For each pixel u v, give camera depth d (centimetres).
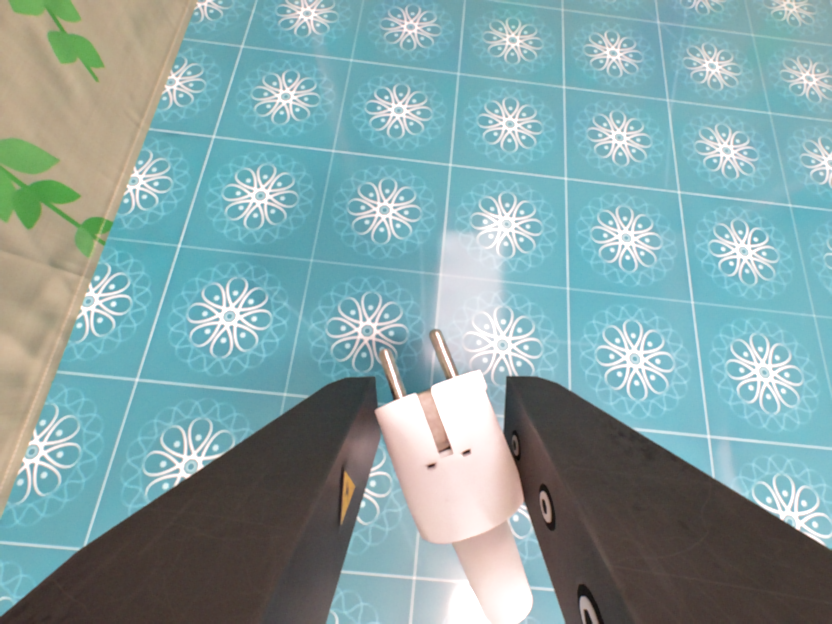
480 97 23.9
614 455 5.6
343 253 20.2
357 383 9.0
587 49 25.6
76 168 17.6
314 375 18.3
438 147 22.6
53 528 15.8
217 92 22.8
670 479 5.1
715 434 18.6
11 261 15.2
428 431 7.2
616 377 19.2
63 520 15.9
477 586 7.2
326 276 19.8
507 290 20.2
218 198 20.7
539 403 7.5
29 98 15.2
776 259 21.7
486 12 26.1
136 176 20.8
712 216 22.3
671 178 23.0
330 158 21.9
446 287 20.0
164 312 18.7
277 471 5.6
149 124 21.8
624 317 20.1
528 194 22.0
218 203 20.6
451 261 20.5
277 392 18.0
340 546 6.0
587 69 25.1
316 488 5.1
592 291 20.5
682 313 20.4
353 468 6.9
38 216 16.1
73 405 17.3
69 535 15.8
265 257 19.9
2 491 15.8
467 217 21.3
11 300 15.3
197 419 17.4
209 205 20.6
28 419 16.6
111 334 18.3
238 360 18.3
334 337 18.9
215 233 20.1
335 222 20.7
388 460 17.4
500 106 23.8
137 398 17.5
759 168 23.6
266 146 21.9
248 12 24.8
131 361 18.0
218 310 18.9
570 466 5.4
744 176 23.3
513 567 7.2
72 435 16.9
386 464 17.3
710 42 26.5
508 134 23.2
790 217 22.6
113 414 17.3
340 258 20.1
